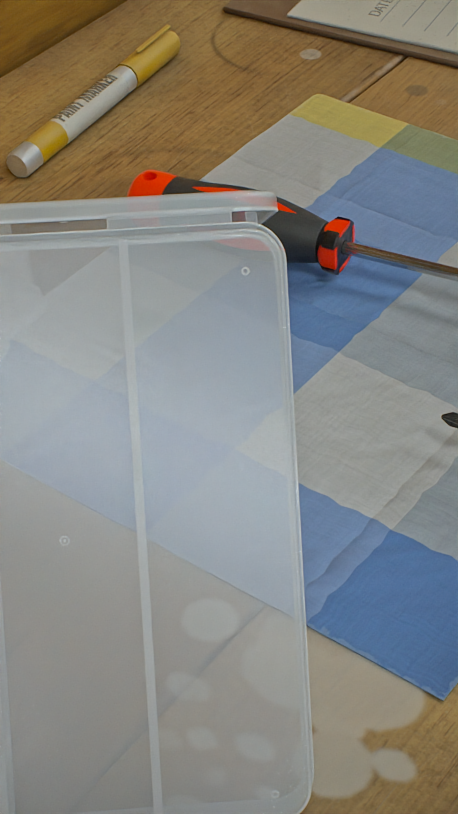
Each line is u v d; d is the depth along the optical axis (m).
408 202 0.760
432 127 0.815
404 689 0.541
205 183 0.728
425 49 0.868
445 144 0.799
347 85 0.849
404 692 0.540
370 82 0.854
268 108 0.833
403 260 0.692
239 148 0.805
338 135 0.808
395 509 0.604
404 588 0.574
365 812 0.505
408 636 0.557
